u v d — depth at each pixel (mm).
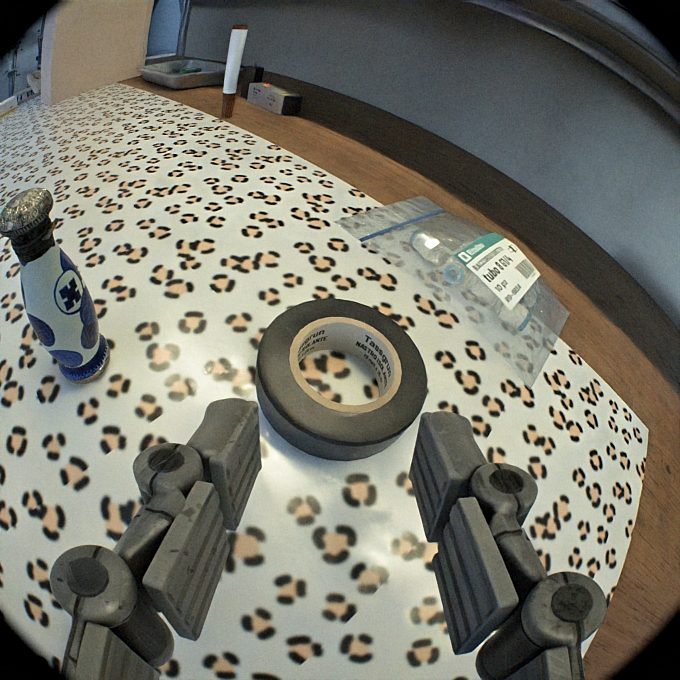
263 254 191
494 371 176
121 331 139
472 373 172
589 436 163
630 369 218
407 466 133
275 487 117
